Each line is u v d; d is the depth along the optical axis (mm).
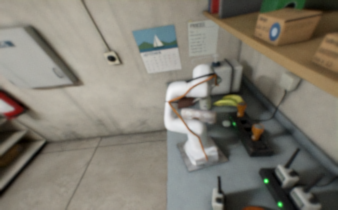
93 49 1345
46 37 1282
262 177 697
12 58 1310
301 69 319
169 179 761
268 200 647
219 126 989
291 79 756
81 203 1581
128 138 2169
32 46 1239
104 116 1966
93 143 2197
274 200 641
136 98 1750
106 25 1215
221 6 787
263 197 656
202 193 694
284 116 911
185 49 1348
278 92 936
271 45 426
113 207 1502
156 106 1848
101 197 1590
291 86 776
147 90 1668
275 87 955
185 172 777
